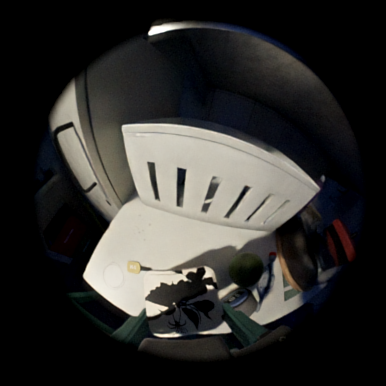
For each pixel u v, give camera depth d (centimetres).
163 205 21.2
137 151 12.4
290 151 36.5
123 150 17.3
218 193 16.0
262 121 32.3
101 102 6.0
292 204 14.6
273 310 6.8
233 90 23.8
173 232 20.0
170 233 19.7
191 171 13.8
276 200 14.8
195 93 29.7
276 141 36.3
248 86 16.2
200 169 13.4
